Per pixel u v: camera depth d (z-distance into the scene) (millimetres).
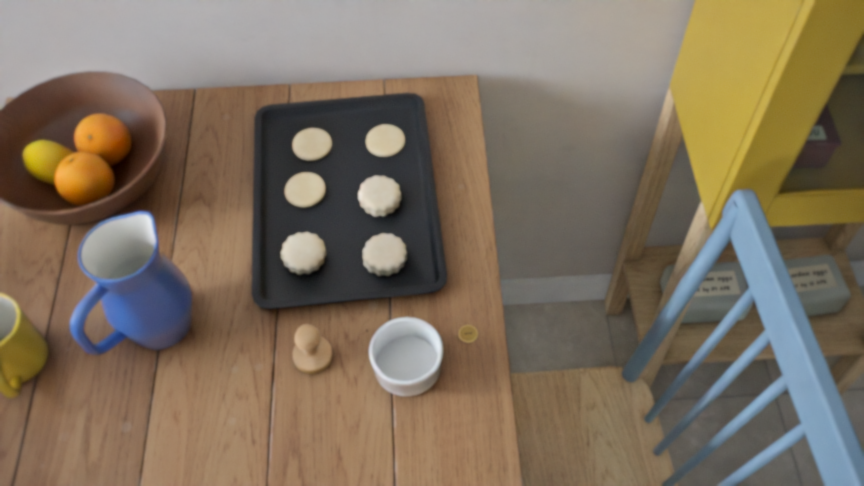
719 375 1894
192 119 1324
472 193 1236
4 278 1167
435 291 1128
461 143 1289
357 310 1131
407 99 1321
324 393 1066
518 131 1513
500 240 1799
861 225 1718
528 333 1959
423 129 1282
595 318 1978
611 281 1903
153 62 1331
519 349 1937
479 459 1016
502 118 1482
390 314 1140
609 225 1774
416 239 1192
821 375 920
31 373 1073
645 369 1677
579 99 1452
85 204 1187
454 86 1354
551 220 1748
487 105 1453
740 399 1862
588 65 1386
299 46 1320
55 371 1088
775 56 988
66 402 1064
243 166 1270
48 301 1146
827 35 932
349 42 1318
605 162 1599
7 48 1292
